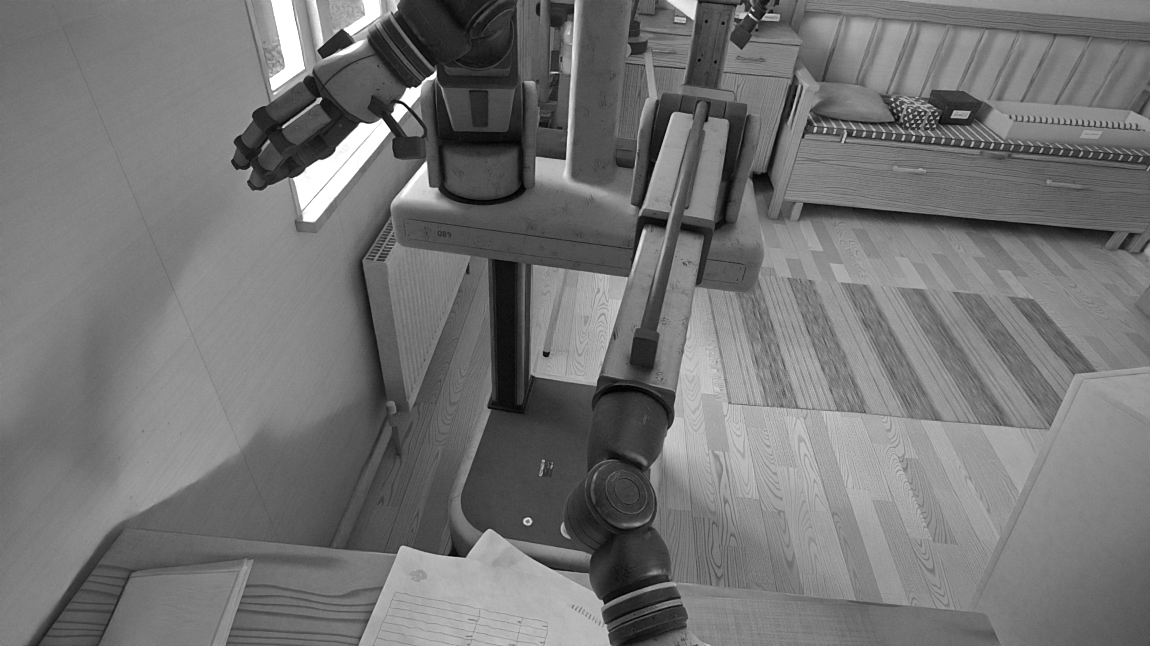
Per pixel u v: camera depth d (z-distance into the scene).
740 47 1.764
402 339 1.620
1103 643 1.109
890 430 2.018
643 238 0.690
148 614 0.685
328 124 0.529
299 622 0.696
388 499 1.685
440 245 1.011
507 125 0.901
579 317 2.375
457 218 0.976
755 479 1.824
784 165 2.935
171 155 0.816
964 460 1.938
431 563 0.759
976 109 2.919
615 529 0.458
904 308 2.564
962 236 3.107
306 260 1.228
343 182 1.294
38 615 0.677
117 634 0.666
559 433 1.567
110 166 0.717
